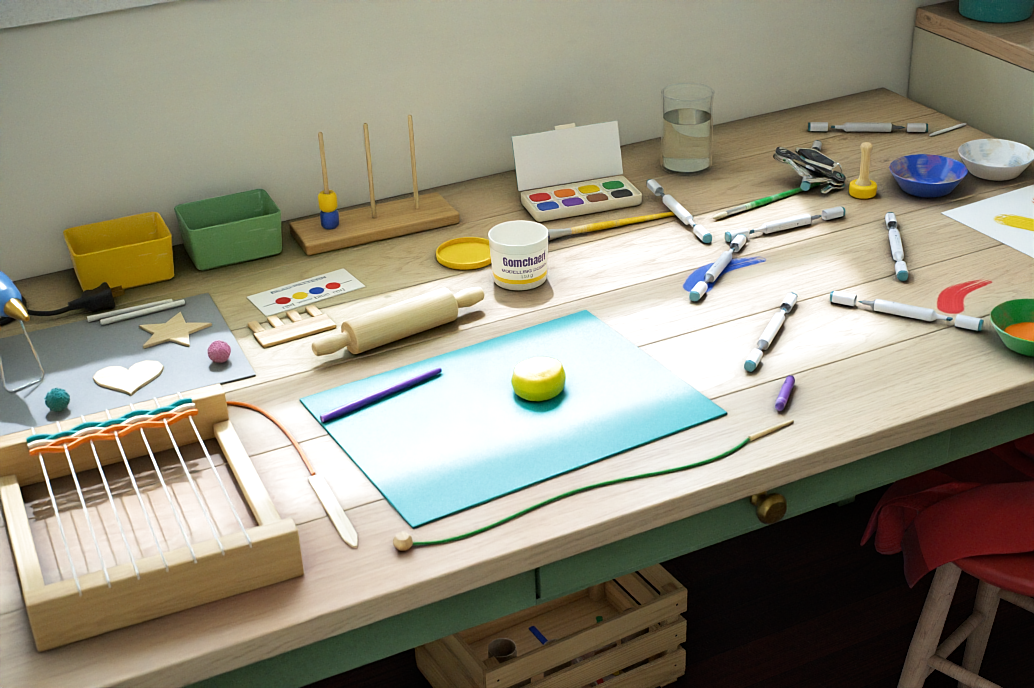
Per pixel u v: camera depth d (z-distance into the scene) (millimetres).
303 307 1728
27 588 1253
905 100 2254
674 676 2210
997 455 1891
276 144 1900
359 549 1313
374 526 1343
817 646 2269
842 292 1680
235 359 1619
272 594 1262
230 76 1832
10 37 1695
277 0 1816
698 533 1458
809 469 1429
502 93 2015
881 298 1692
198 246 1800
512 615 2309
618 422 1476
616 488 1381
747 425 1467
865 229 1856
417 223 1892
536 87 2035
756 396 1515
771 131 2162
